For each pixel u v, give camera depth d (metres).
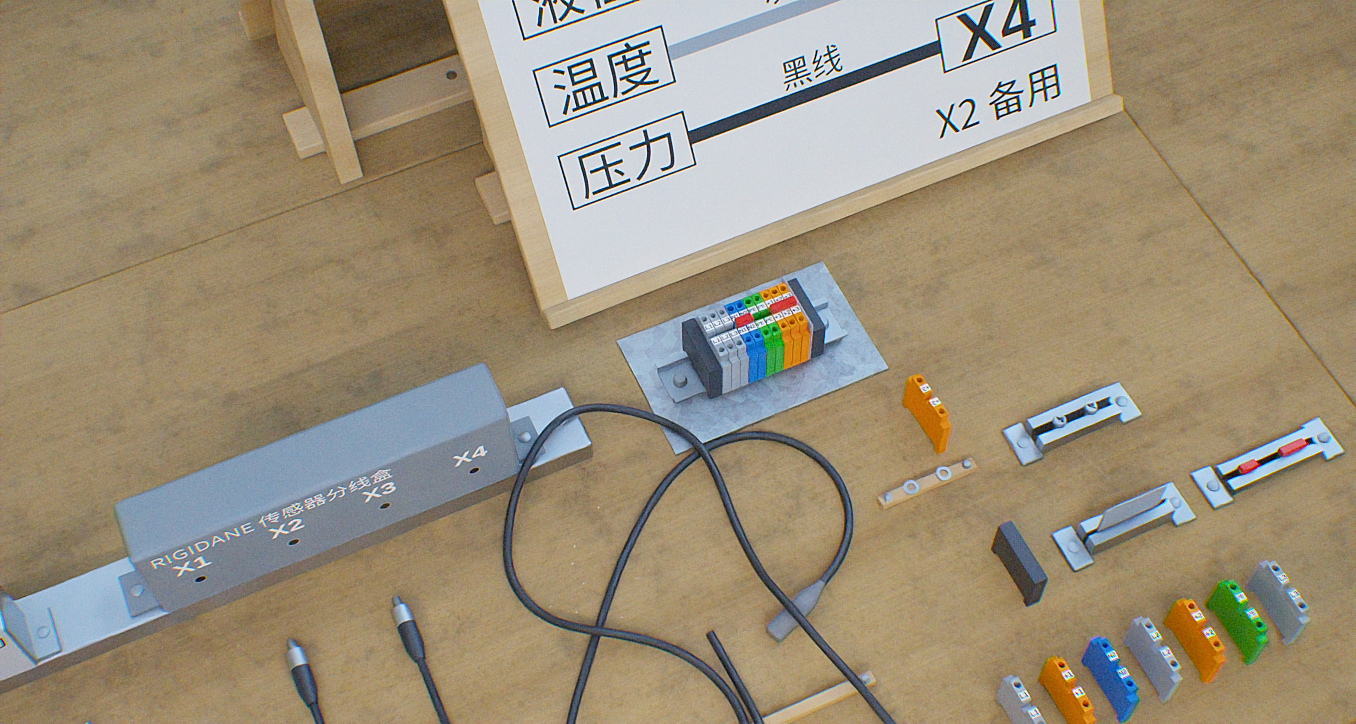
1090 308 1.215
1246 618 1.046
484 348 1.211
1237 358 1.190
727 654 1.085
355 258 1.255
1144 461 1.149
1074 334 1.204
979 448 1.158
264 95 1.340
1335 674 1.067
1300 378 1.180
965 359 1.195
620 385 1.192
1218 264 1.231
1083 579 1.105
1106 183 1.272
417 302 1.233
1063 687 1.033
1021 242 1.246
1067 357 1.194
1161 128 1.298
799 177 1.232
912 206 1.266
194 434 1.181
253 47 1.367
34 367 1.213
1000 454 1.155
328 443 1.060
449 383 1.080
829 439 1.165
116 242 1.269
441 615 1.105
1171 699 1.062
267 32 1.358
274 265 1.254
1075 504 1.134
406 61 1.355
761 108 1.199
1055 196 1.267
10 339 1.226
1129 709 1.035
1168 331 1.203
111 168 1.306
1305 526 1.121
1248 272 1.227
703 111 1.185
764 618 1.097
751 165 1.215
